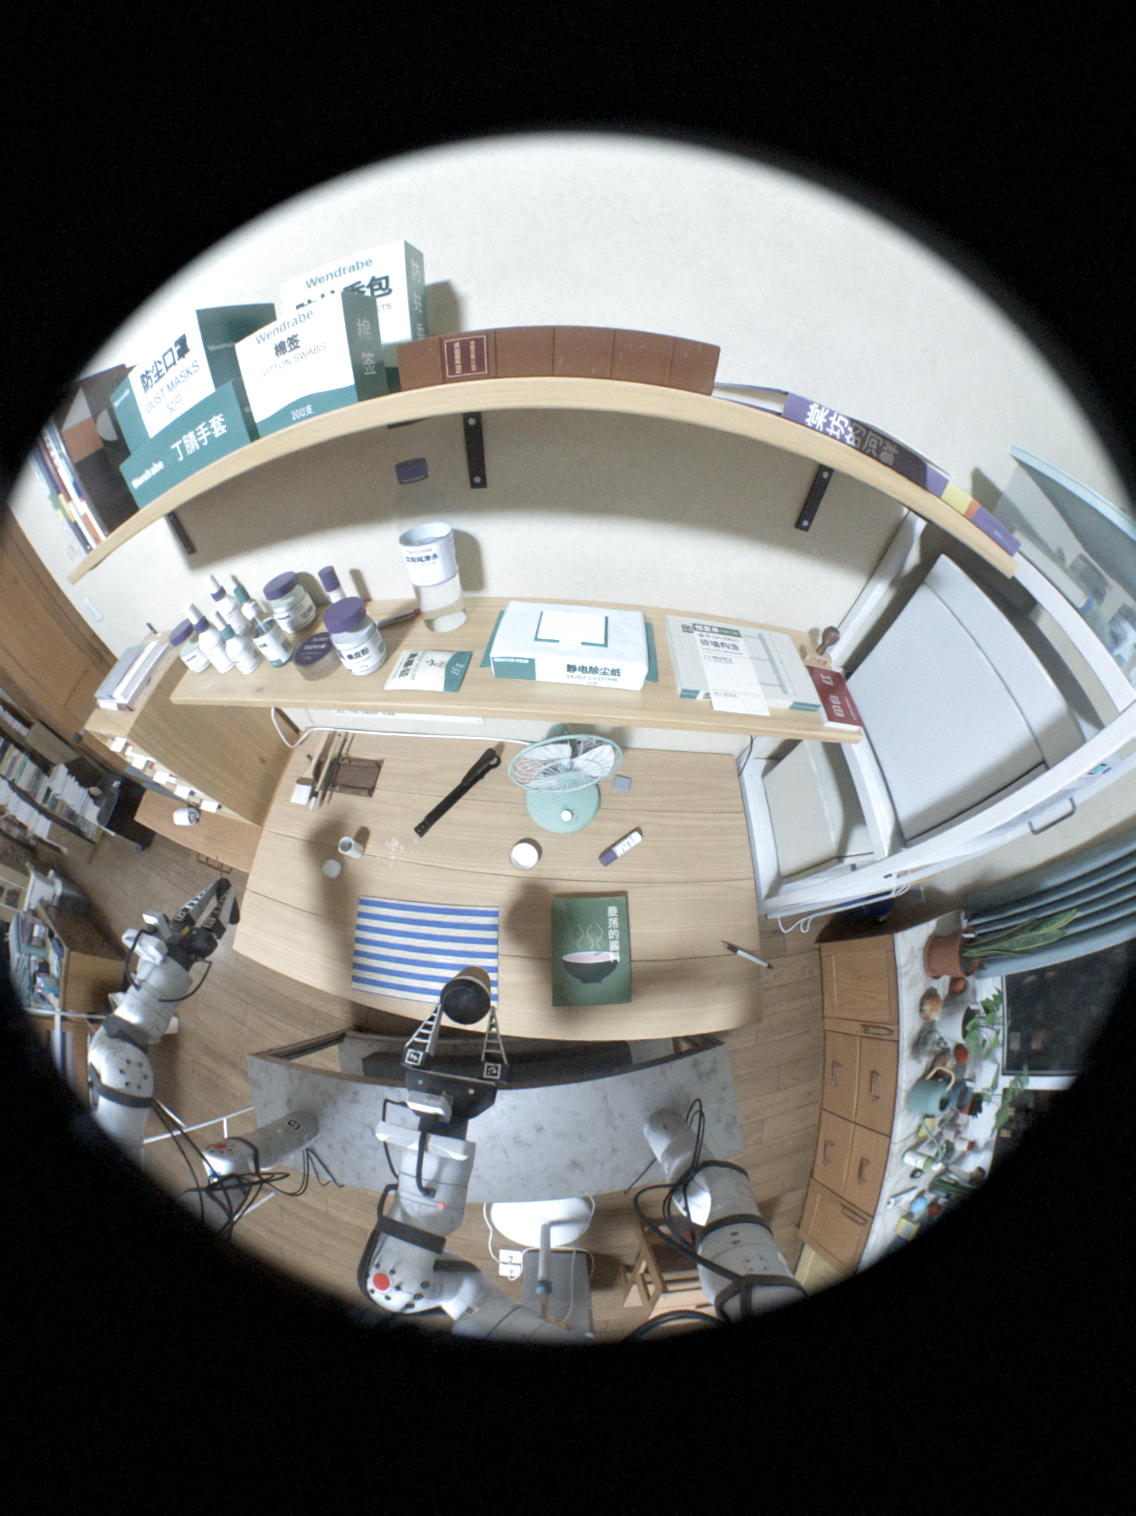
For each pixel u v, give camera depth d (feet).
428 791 2.452
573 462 1.050
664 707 1.248
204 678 1.290
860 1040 2.257
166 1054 1.716
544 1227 1.427
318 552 1.321
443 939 1.880
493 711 1.226
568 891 2.113
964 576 0.741
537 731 2.626
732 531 1.223
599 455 1.020
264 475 0.915
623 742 2.694
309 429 0.405
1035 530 0.569
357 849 2.068
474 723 2.576
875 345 0.394
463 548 1.381
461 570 1.481
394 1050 2.662
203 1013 2.479
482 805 2.417
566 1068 2.521
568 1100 1.595
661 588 1.521
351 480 1.043
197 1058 1.966
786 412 0.382
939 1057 1.332
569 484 1.128
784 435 0.416
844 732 1.229
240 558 1.252
